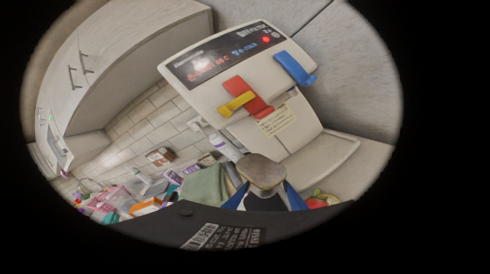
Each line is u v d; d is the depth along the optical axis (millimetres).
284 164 229
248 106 131
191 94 145
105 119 526
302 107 239
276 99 242
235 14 225
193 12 222
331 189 85
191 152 566
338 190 72
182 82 143
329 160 143
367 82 89
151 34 233
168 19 227
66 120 270
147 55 315
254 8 162
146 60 338
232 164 397
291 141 244
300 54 134
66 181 513
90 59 247
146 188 475
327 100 225
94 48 244
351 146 124
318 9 69
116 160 606
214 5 231
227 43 137
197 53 140
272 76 139
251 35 134
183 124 560
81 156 353
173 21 226
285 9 115
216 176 294
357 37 57
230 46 137
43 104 294
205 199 220
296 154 235
